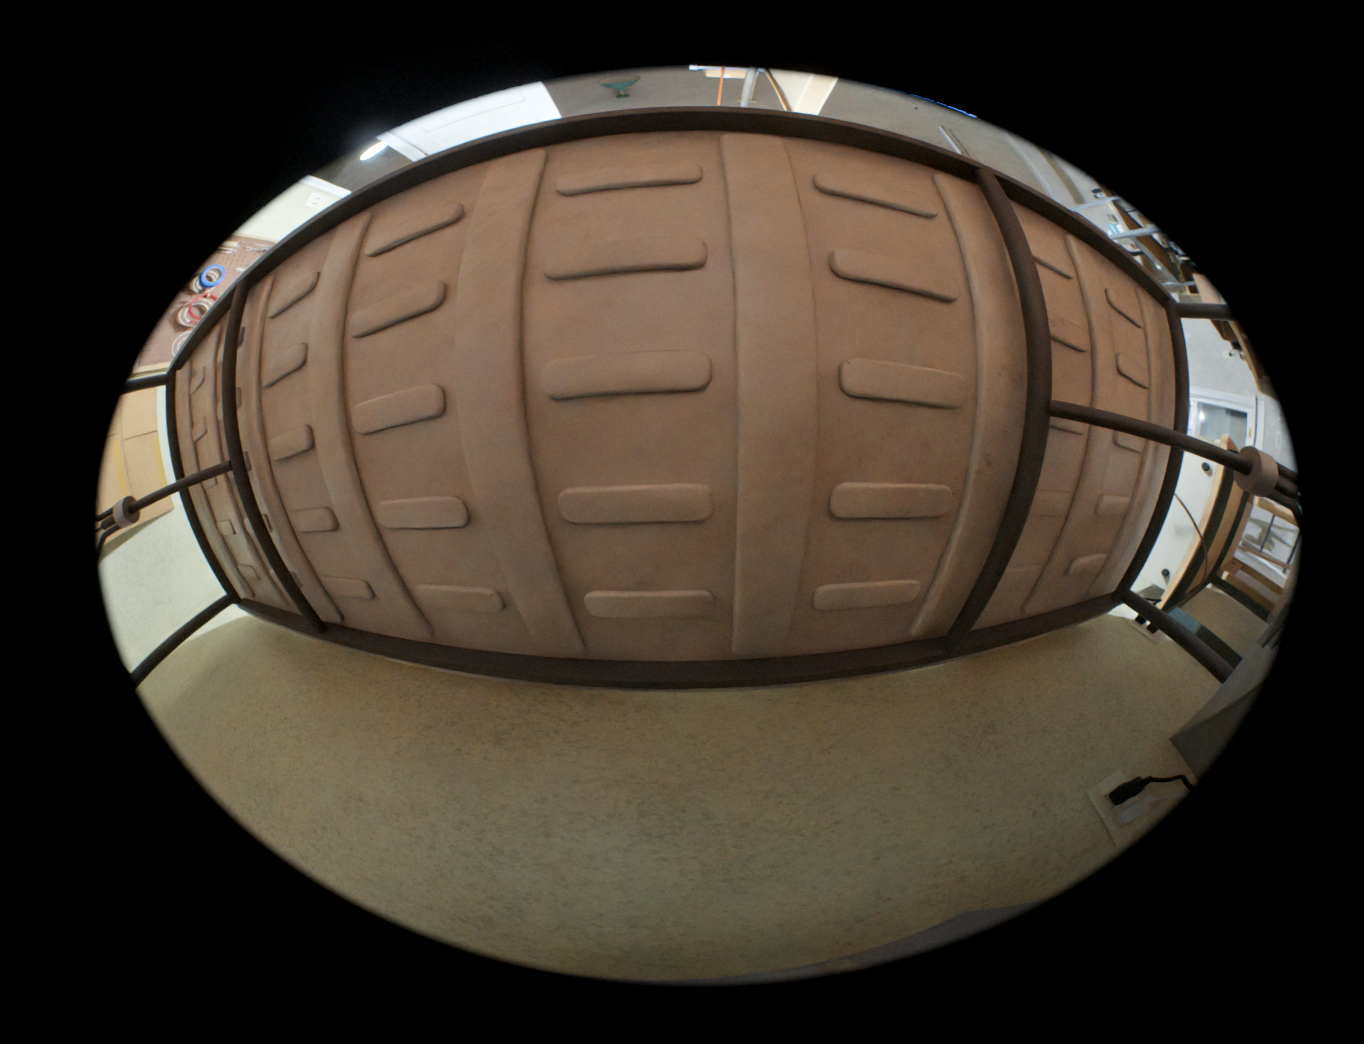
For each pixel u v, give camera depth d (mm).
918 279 147
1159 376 139
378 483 224
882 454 224
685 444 220
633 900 86
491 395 189
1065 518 253
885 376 188
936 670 352
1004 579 278
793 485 225
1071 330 146
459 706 301
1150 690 158
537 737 275
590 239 141
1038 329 136
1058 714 213
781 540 246
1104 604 303
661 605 275
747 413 202
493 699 323
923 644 315
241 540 237
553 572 258
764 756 260
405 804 138
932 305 164
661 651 316
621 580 273
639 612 279
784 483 225
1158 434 98
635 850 146
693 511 235
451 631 309
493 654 315
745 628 289
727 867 128
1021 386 181
